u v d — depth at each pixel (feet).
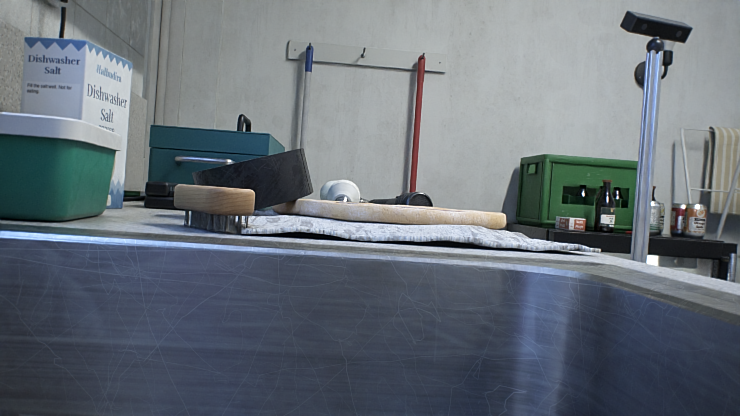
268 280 1.250
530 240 1.859
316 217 2.199
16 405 1.205
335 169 8.520
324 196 4.374
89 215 1.877
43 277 1.217
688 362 0.883
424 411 1.266
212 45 8.233
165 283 1.234
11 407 1.205
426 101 8.595
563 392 1.213
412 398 1.265
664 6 8.821
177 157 3.351
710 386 0.831
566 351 1.219
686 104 8.870
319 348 1.254
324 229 1.738
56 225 1.536
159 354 1.229
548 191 7.641
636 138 8.825
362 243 1.658
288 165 2.206
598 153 8.788
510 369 1.273
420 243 1.813
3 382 1.204
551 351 1.240
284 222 1.977
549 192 7.660
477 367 1.277
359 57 8.461
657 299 0.981
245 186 2.143
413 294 1.272
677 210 7.797
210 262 1.242
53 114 2.238
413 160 8.384
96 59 2.308
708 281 1.302
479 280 1.283
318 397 1.250
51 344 1.214
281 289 1.251
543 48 8.703
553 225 7.671
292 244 1.338
